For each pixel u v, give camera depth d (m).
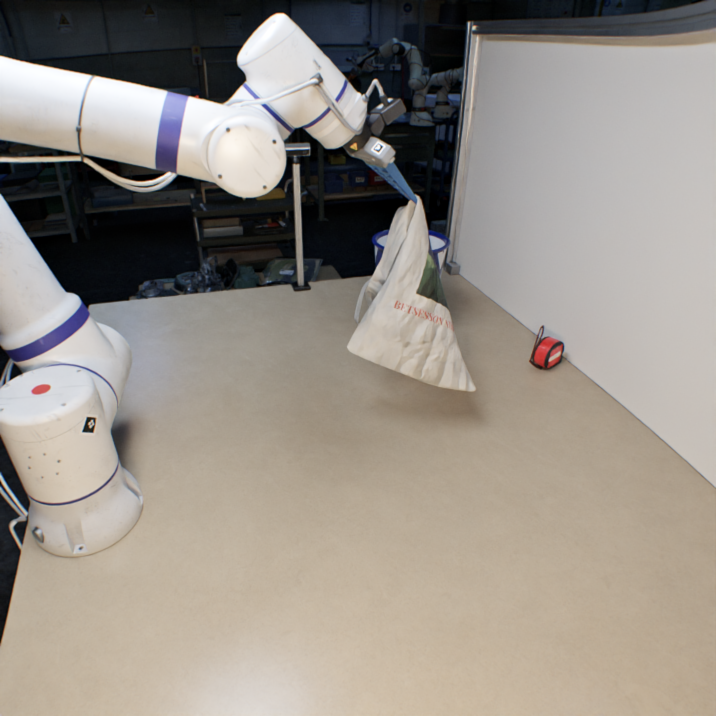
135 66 6.416
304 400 1.243
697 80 0.893
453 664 0.709
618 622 0.752
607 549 0.872
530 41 1.329
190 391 1.276
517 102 1.440
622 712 0.639
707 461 1.000
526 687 0.675
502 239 1.622
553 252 1.394
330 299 1.738
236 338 1.506
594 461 1.062
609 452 1.085
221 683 0.685
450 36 7.075
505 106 1.498
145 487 1.000
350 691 0.678
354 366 1.375
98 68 6.302
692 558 0.844
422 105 4.360
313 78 0.728
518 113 1.445
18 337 0.843
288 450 1.090
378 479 1.018
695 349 1.001
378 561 0.858
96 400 0.812
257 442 1.112
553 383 1.307
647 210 1.067
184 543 0.888
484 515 0.941
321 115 0.773
